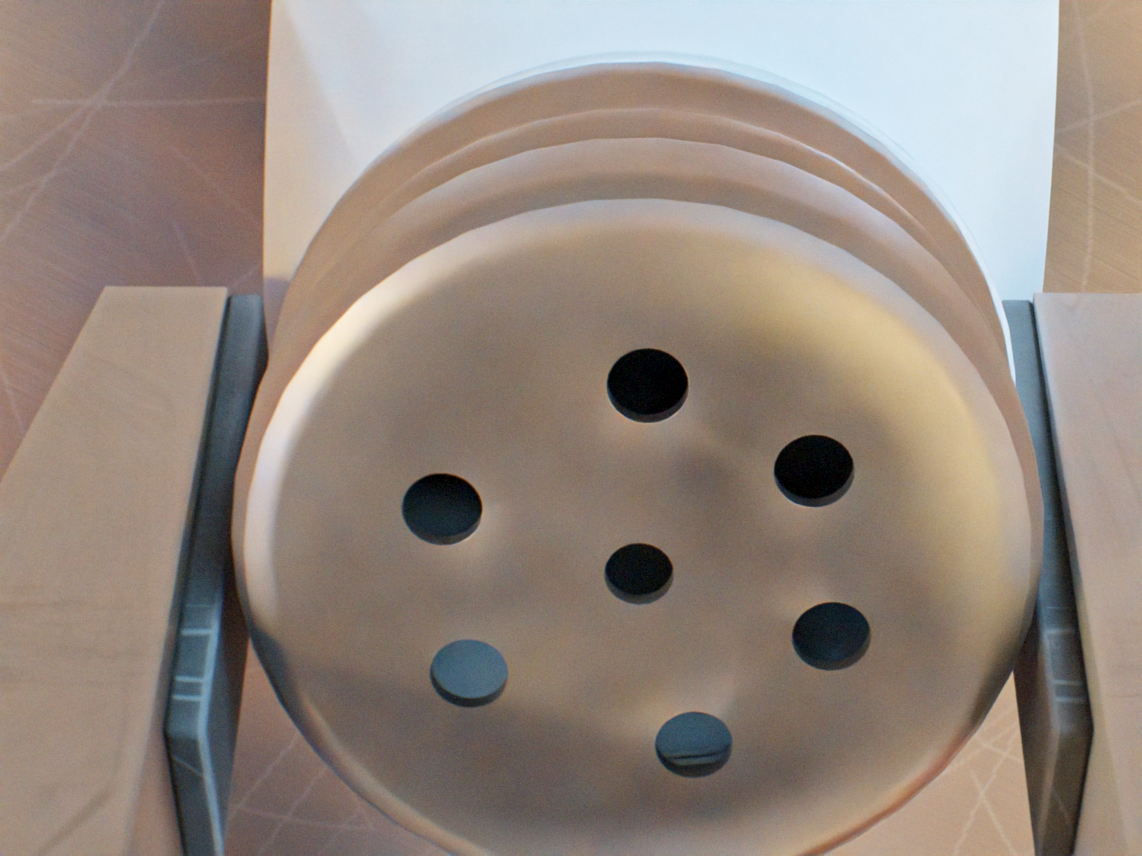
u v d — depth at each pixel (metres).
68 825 0.133
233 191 0.238
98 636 0.143
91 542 0.149
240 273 0.241
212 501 0.154
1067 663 0.150
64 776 0.136
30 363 0.242
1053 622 0.152
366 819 0.262
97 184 0.237
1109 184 0.244
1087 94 0.241
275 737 0.258
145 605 0.145
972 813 0.266
